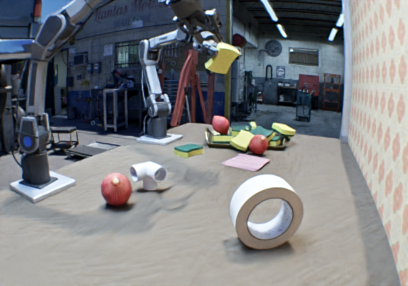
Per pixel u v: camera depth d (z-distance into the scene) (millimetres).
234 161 884
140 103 5593
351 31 1084
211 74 3021
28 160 574
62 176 674
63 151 3927
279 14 9539
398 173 416
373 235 420
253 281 343
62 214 502
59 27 497
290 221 414
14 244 366
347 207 549
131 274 351
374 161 629
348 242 413
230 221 517
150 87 1130
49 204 537
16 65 3656
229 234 471
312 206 568
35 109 553
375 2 562
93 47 6534
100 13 6226
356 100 1012
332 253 389
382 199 498
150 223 502
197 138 1219
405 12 342
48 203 541
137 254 402
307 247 416
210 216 537
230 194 643
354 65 1066
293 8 8355
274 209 563
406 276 260
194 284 339
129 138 4878
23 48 1712
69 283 309
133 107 6397
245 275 357
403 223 339
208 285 337
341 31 9790
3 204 499
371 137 695
